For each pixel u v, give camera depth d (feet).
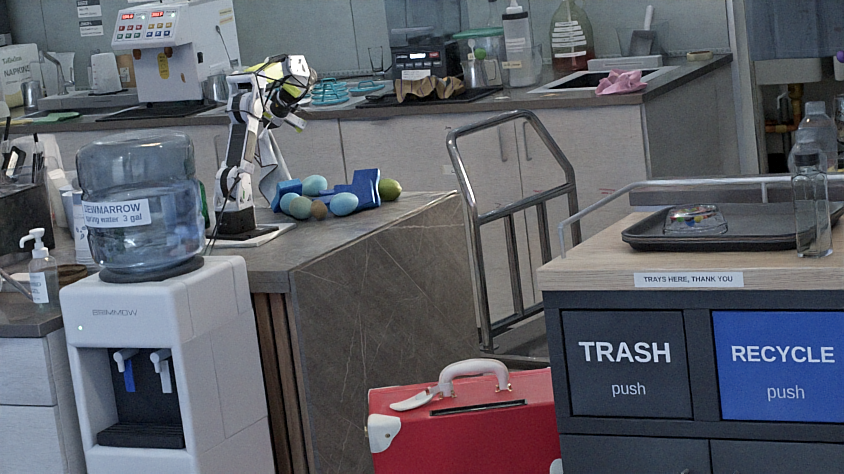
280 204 18.029
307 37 27.843
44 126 26.539
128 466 15.260
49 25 29.795
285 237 17.084
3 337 15.389
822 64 30.660
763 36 25.080
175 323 14.785
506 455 13.447
